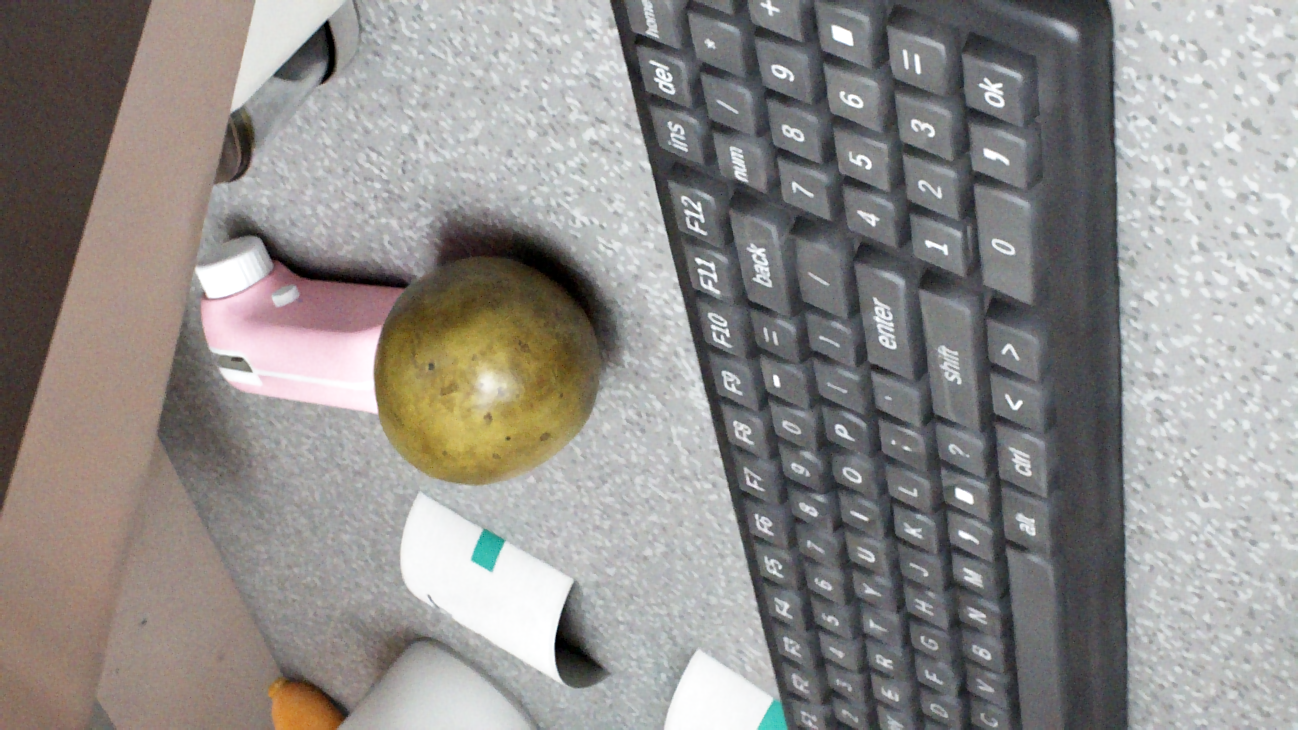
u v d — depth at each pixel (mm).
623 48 655
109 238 59
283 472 1177
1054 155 581
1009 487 699
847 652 844
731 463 802
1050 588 727
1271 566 682
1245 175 566
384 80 806
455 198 837
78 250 58
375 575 1204
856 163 620
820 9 581
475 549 1058
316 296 940
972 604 764
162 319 59
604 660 1085
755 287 695
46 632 50
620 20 645
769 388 735
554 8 704
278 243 967
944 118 585
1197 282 607
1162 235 602
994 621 764
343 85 828
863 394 708
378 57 796
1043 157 584
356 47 794
